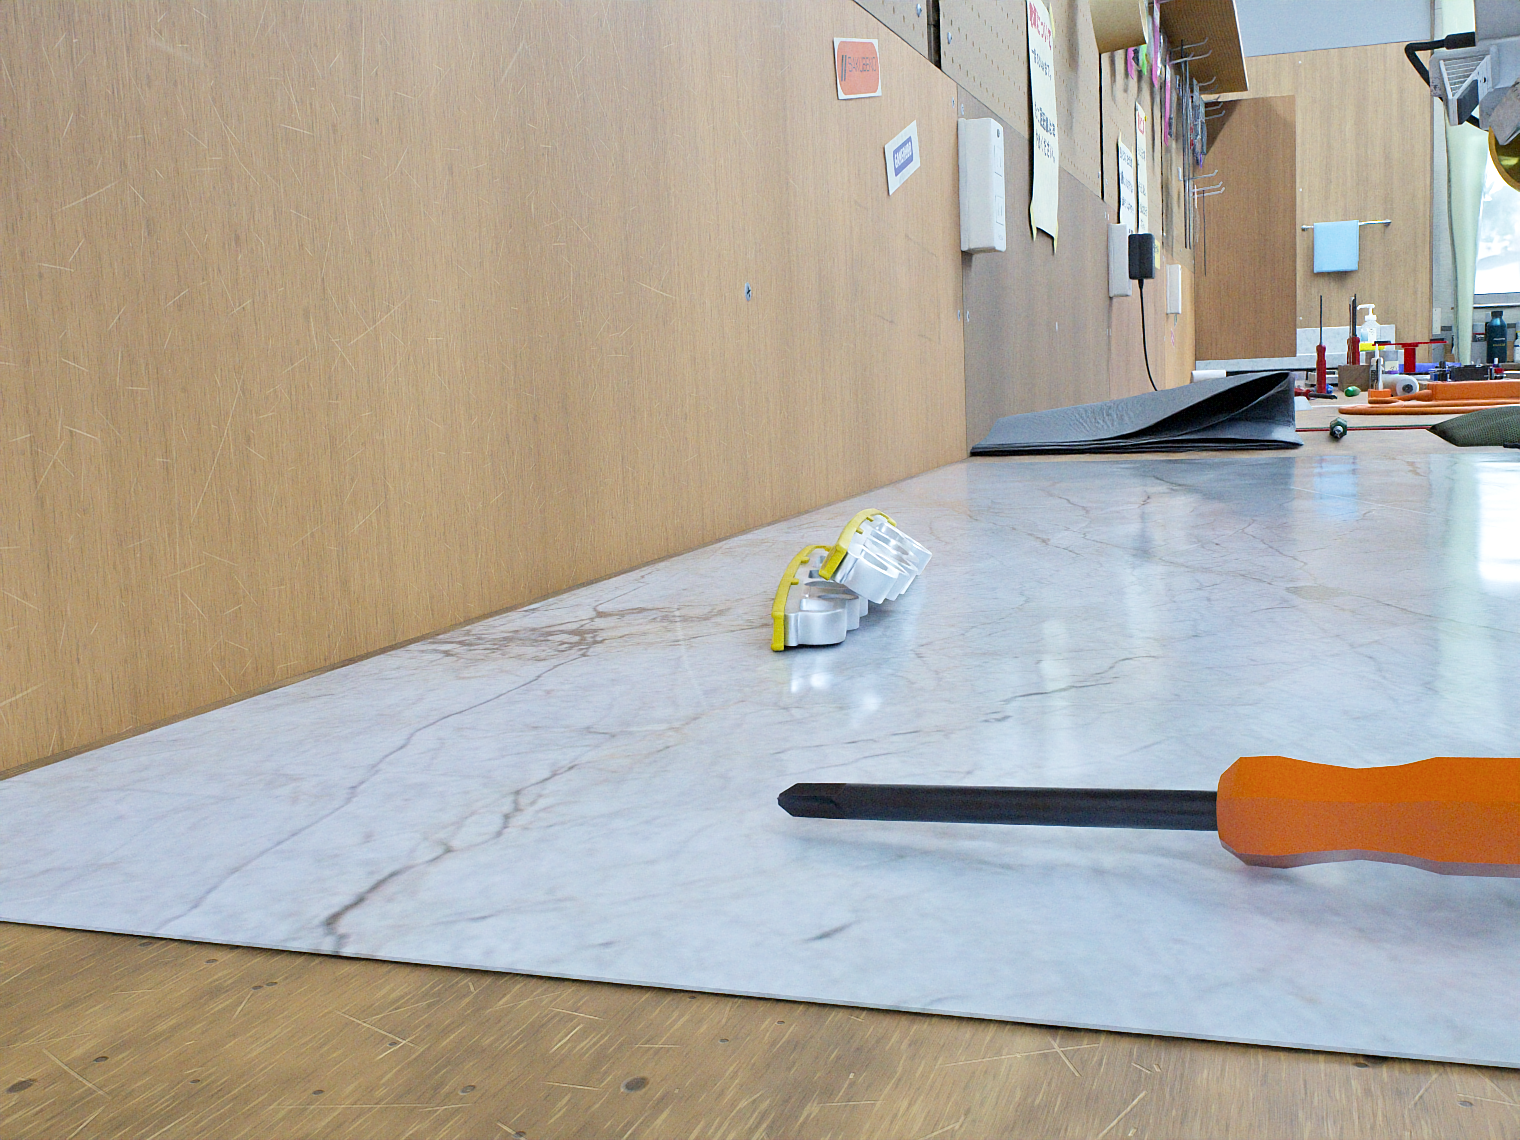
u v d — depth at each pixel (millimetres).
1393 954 162
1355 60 5031
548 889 194
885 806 209
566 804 233
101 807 242
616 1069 145
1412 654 320
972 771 242
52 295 286
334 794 245
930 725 275
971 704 291
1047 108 1434
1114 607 397
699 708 297
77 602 292
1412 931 168
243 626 339
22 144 279
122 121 303
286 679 352
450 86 422
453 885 197
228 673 334
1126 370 2138
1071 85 1609
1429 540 507
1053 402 1485
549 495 479
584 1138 132
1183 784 230
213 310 329
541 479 474
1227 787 187
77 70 292
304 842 219
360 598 382
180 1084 146
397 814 232
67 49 289
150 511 311
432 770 258
